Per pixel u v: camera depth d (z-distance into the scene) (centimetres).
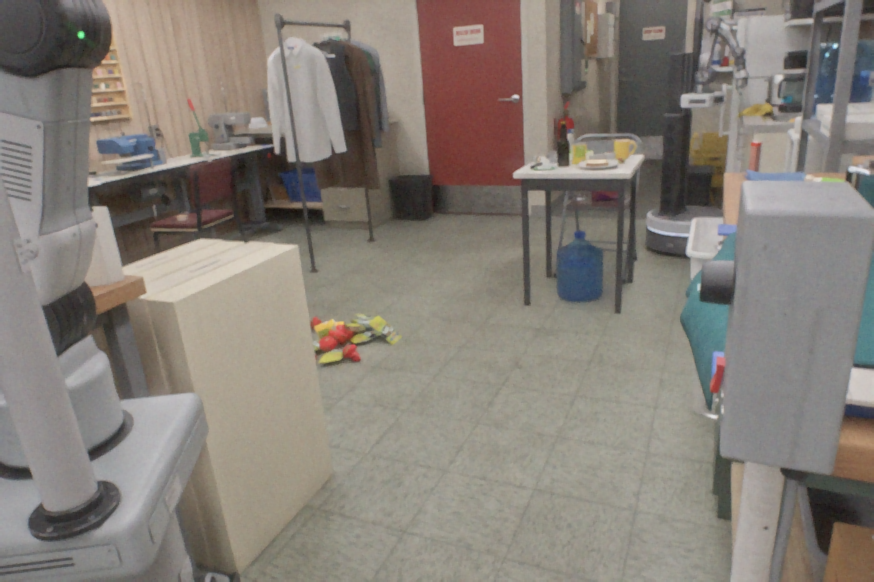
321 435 196.2
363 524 181.3
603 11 699.2
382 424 232.9
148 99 472.8
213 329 149.3
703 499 180.5
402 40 530.3
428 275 400.5
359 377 271.0
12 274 54.5
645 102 783.6
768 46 383.5
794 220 35.9
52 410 58.9
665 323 301.6
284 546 174.8
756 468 45.9
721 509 171.3
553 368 265.7
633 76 779.0
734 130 407.3
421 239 488.7
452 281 385.5
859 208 35.2
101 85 430.9
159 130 484.6
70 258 68.3
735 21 533.1
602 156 325.1
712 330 77.1
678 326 297.2
